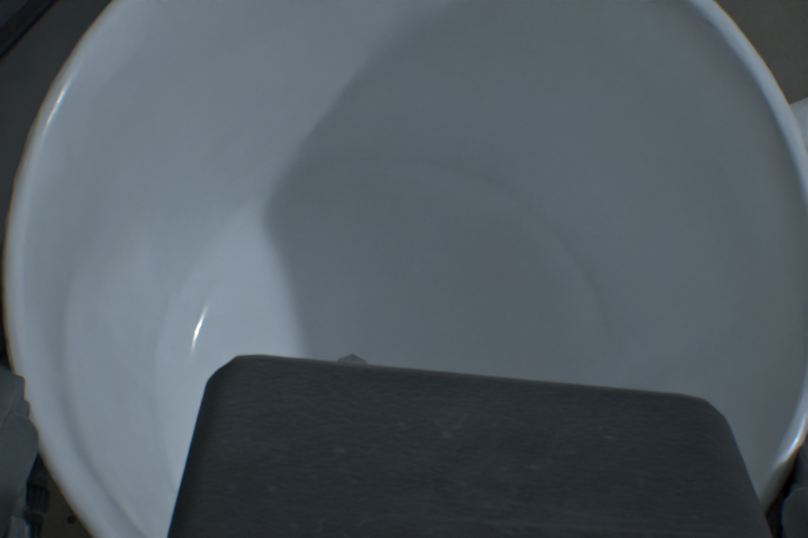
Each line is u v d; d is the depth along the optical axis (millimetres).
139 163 237
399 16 242
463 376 123
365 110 270
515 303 290
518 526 103
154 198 250
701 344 242
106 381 239
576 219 276
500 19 239
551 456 112
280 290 289
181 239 272
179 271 280
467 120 270
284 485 105
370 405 116
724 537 104
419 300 290
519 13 235
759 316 220
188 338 286
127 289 253
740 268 227
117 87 218
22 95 405
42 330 207
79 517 199
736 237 227
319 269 290
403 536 101
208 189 268
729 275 231
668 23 219
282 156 277
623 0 222
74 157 215
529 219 289
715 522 106
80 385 219
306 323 288
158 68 224
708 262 238
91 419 219
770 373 215
